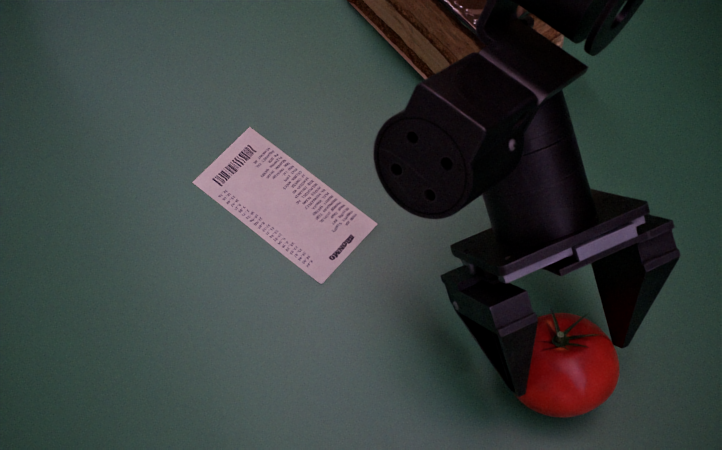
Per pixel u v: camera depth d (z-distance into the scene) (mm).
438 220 750
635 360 706
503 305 570
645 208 583
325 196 757
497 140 509
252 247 741
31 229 747
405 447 682
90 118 785
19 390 698
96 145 775
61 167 767
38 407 693
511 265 563
